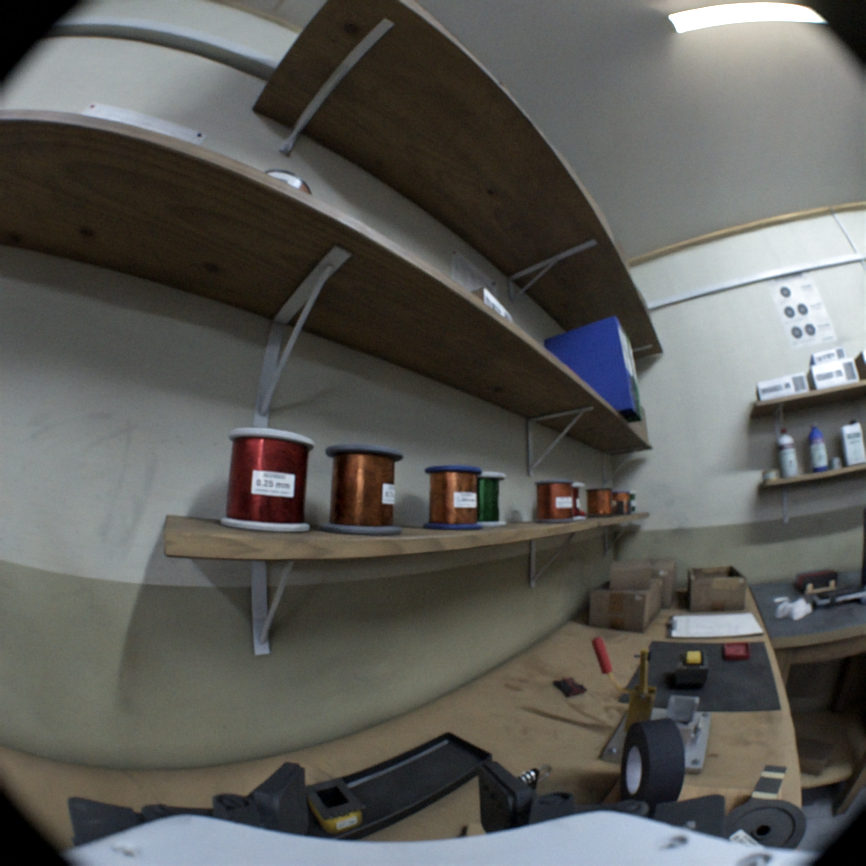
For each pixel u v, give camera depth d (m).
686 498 1.310
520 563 0.858
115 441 0.283
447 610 0.640
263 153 0.450
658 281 1.525
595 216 0.741
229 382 0.406
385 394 0.610
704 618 0.798
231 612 0.356
